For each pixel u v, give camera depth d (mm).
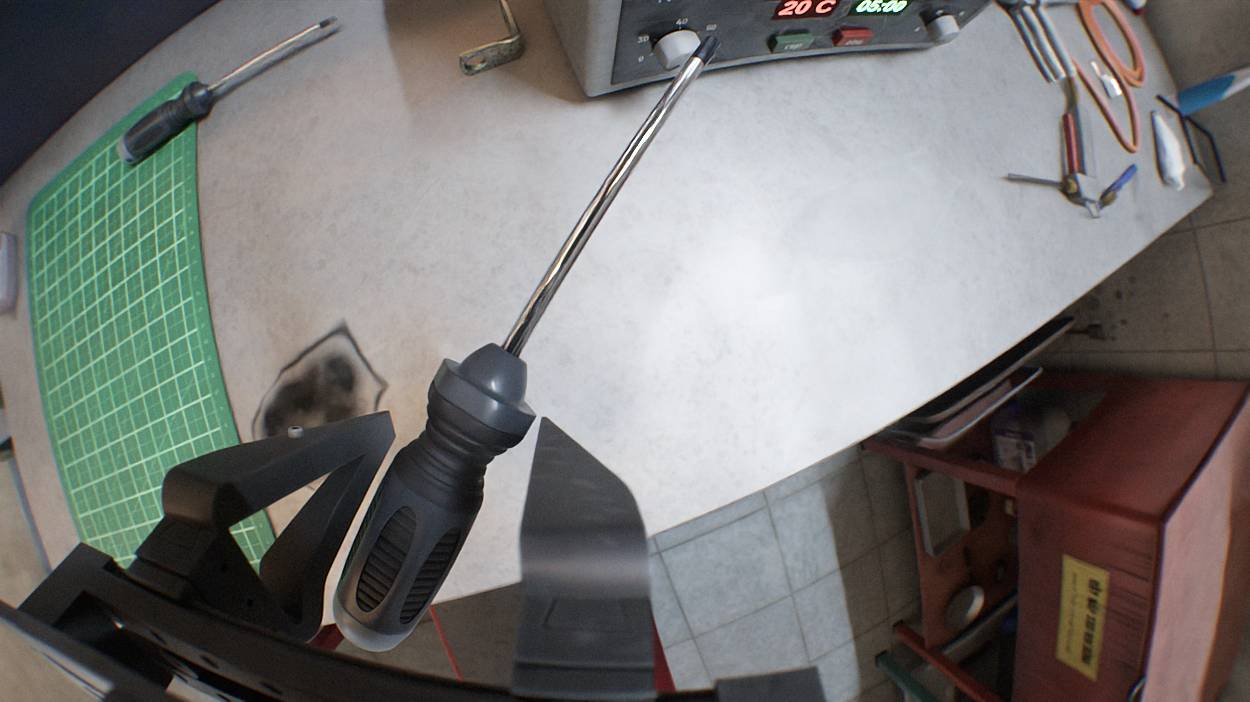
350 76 278
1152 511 335
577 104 289
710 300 293
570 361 287
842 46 275
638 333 290
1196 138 369
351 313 278
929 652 995
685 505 290
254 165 272
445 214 283
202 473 73
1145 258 552
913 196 306
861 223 302
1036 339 789
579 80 269
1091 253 325
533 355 285
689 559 1157
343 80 278
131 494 255
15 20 139
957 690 996
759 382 294
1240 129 292
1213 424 355
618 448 288
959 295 308
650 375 290
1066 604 484
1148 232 339
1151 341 578
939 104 311
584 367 287
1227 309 393
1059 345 868
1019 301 314
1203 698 331
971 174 311
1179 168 315
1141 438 460
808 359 297
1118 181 327
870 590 1195
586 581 66
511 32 272
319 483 274
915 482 989
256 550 265
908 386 303
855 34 252
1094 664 407
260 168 272
